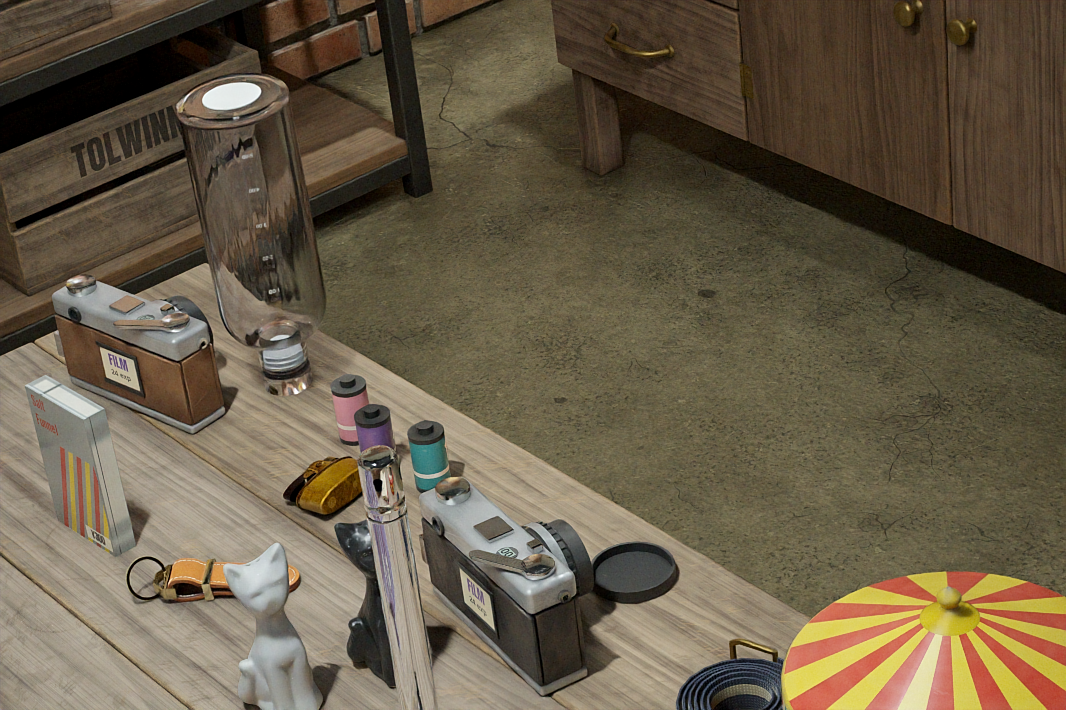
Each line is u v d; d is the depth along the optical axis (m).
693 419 3.166
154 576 1.718
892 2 3.063
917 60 3.070
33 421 1.769
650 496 3.037
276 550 1.553
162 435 1.890
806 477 3.034
